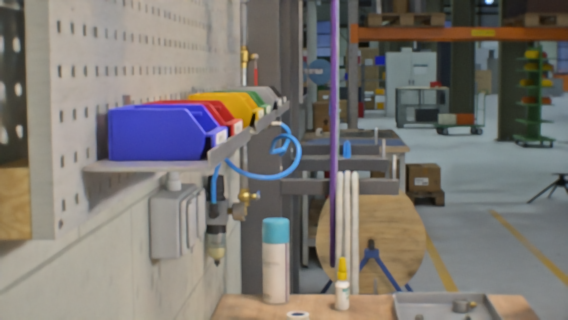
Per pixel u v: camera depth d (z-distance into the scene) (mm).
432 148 15953
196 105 934
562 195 9949
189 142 838
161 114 837
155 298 1392
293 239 3838
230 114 1084
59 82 734
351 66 9190
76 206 782
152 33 1105
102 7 868
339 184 2553
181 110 835
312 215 7328
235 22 2003
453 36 9110
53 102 718
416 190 9301
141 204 1295
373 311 2035
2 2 750
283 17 3147
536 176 11728
